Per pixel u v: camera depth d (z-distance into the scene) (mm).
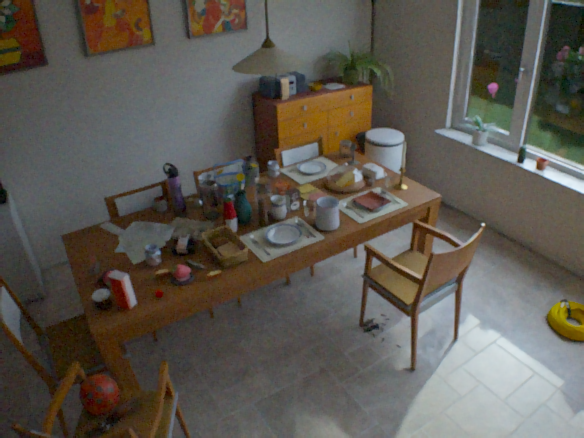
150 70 3379
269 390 2515
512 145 3536
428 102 4089
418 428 2253
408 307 2446
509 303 3043
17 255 2960
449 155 4076
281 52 2299
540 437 2135
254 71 2220
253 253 2400
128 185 3686
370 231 2637
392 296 2531
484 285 3227
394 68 4318
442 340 2789
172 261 2357
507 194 3647
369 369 2622
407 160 4582
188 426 2309
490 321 2905
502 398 2372
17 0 2632
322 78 4297
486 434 2185
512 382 2461
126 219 2744
